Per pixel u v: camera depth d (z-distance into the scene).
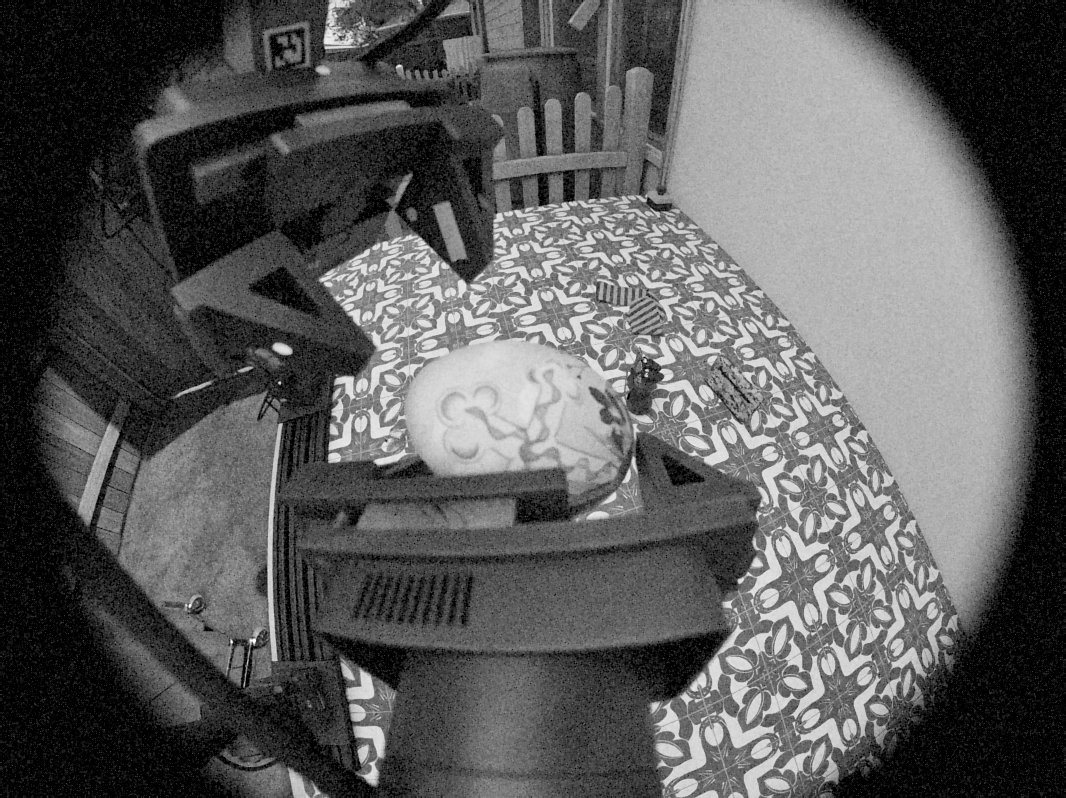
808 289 0.657
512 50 1.148
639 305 0.781
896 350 0.461
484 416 0.096
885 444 0.520
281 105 0.051
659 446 0.119
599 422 0.111
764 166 0.643
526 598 0.055
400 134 0.078
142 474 1.399
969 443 0.325
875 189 0.397
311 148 0.056
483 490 0.076
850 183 0.444
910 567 0.397
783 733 0.303
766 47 0.451
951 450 0.362
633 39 1.038
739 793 0.262
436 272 0.911
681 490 0.097
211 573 1.111
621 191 1.474
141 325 1.193
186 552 1.155
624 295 0.811
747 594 0.440
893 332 0.459
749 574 0.457
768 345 0.711
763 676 0.363
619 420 0.120
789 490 0.525
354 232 0.109
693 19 0.577
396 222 1.363
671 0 0.725
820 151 0.476
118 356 1.250
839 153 0.436
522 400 0.099
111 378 1.229
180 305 0.051
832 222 0.525
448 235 0.116
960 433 0.342
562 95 1.285
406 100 0.084
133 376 1.409
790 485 0.530
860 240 0.474
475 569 0.062
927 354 0.393
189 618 0.844
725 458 0.572
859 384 0.572
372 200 0.122
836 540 0.460
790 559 0.458
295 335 0.069
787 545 0.472
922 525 0.425
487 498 0.076
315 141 0.055
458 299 0.838
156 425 1.611
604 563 0.059
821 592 0.417
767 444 0.579
